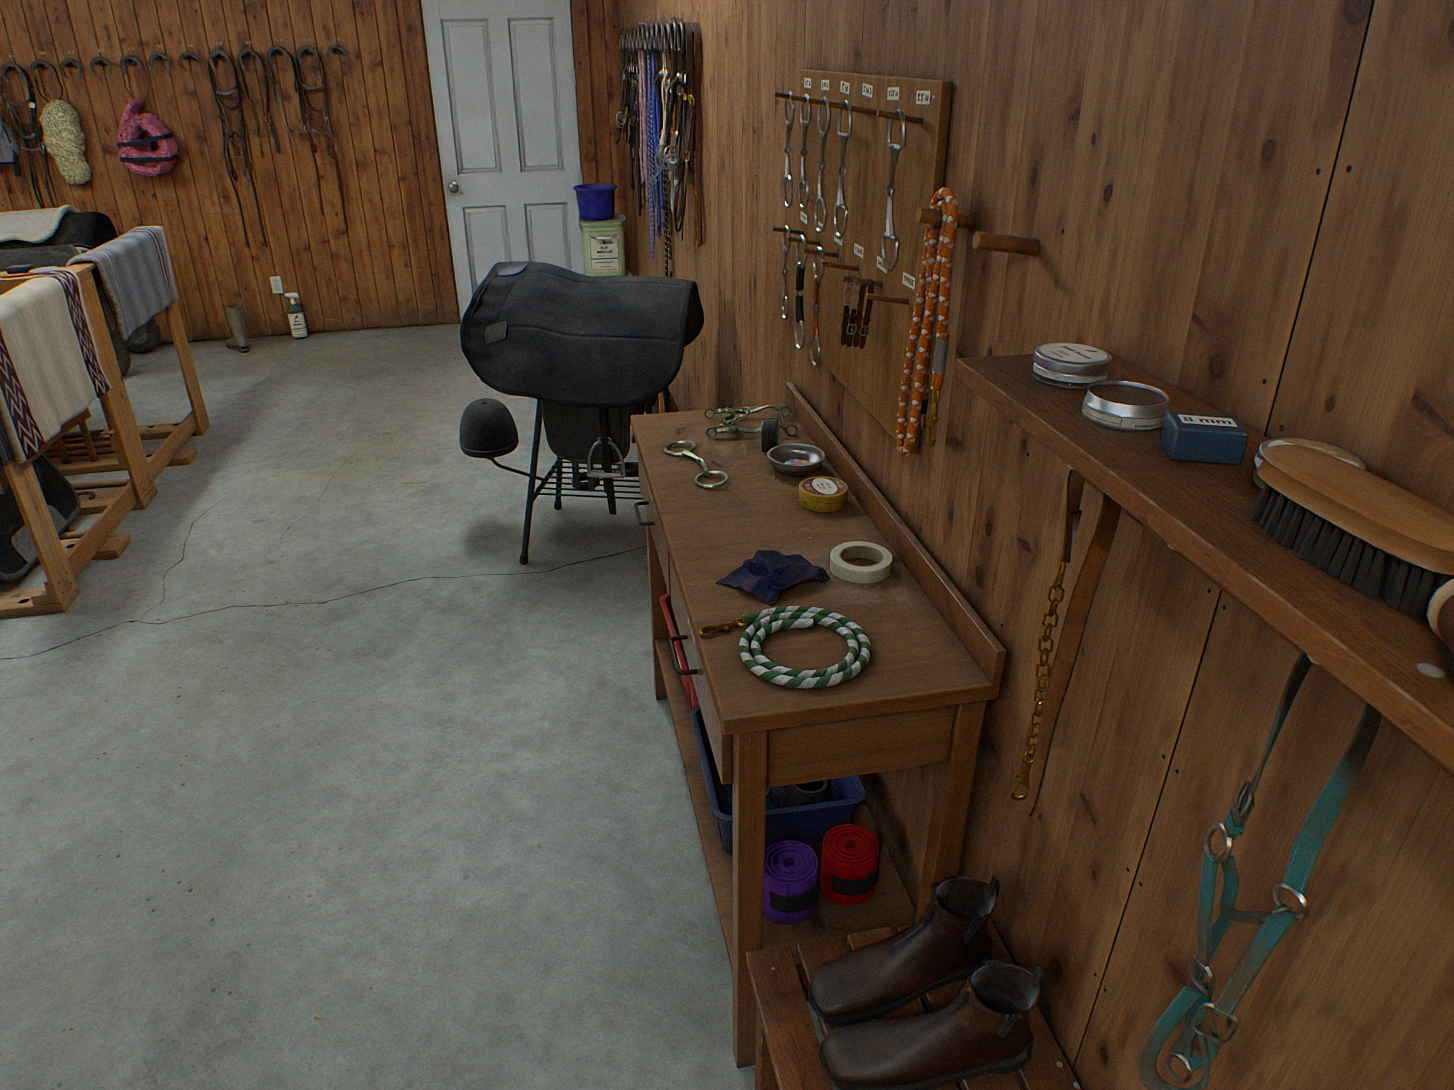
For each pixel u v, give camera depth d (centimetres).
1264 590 60.4
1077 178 109.5
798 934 179.5
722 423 236.7
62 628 314.5
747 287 293.4
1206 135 87.0
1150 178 96.2
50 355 322.4
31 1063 175.3
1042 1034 134.4
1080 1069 128.4
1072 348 97.7
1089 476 79.9
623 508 394.3
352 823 235.2
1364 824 76.3
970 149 135.6
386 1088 173.6
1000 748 146.0
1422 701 49.4
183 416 498.9
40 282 325.7
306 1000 190.1
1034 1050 132.2
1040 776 114.6
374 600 330.4
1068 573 121.1
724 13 286.5
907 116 145.8
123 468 434.3
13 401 295.8
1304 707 82.2
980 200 134.4
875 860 182.8
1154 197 95.9
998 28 123.4
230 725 269.2
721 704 136.9
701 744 209.4
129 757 256.4
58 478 380.6
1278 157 78.6
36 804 239.3
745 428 233.6
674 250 441.2
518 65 588.5
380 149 595.7
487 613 322.7
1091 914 122.5
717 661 146.4
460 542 368.5
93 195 574.1
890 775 200.7
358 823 235.2
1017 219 124.6
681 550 178.2
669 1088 174.2
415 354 592.9
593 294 314.2
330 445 459.1
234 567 351.8
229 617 320.8
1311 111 74.4
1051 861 132.3
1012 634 138.5
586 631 312.6
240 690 284.1
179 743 261.9
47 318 321.7
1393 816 73.3
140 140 547.8
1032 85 116.9
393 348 605.5
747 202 281.8
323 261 620.8
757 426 234.8
